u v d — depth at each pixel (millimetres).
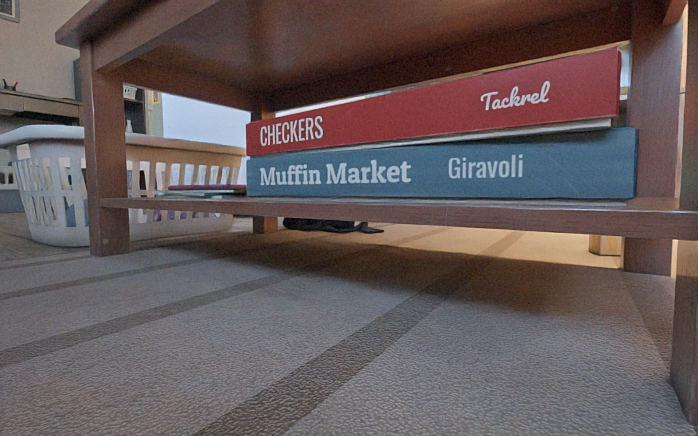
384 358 256
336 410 195
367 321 329
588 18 551
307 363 249
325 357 258
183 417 190
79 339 292
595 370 236
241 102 954
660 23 479
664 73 480
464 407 197
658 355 257
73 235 801
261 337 294
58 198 779
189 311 358
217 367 244
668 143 481
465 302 382
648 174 496
